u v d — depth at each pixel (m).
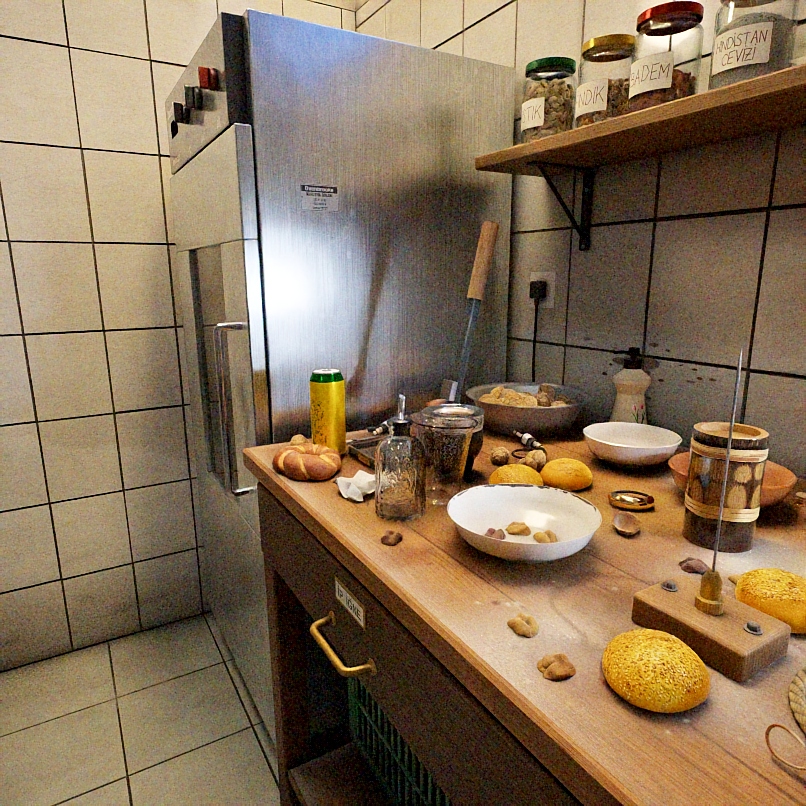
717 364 0.986
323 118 1.073
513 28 1.290
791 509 0.757
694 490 0.655
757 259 0.902
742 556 0.632
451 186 1.241
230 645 1.618
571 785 0.380
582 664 0.459
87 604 1.811
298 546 0.827
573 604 0.543
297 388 1.149
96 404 1.717
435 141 1.201
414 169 1.188
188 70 1.232
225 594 1.591
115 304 1.691
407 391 1.284
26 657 1.750
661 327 1.061
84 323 1.660
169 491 1.875
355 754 1.172
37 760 1.407
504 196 1.317
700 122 0.801
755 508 0.634
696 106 0.755
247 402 1.145
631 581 0.583
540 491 0.721
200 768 1.380
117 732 1.491
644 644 0.426
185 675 1.708
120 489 1.796
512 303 1.401
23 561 1.696
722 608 0.478
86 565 1.788
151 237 1.706
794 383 0.877
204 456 1.612
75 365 1.669
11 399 1.605
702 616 0.475
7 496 1.644
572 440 1.076
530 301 1.347
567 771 0.382
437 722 0.531
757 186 0.889
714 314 0.972
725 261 0.945
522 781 0.428
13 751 1.434
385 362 1.241
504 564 0.619
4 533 1.658
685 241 1.001
